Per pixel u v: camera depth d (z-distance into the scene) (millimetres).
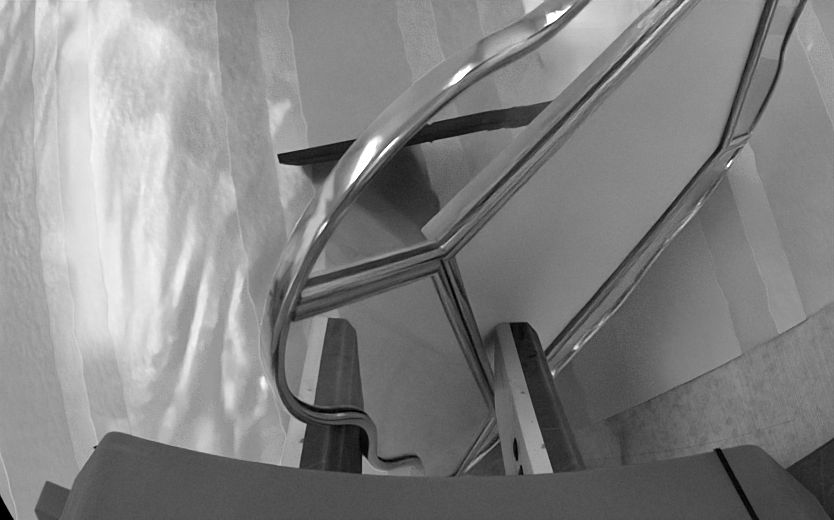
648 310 225
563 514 70
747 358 230
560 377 208
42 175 166
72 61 186
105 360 154
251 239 191
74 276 160
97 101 185
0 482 113
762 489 76
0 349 134
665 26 117
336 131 215
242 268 187
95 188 174
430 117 72
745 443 217
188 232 184
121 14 200
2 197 155
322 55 223
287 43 221
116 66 193
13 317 142
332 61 224
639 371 215
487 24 248
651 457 206
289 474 65
